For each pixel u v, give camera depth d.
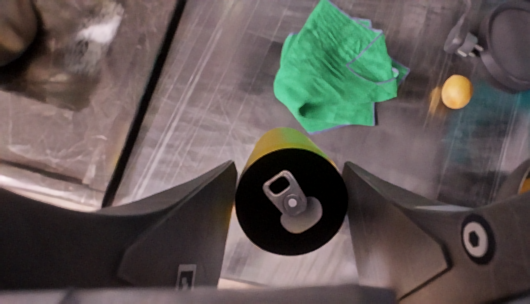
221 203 0.114
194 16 0.434
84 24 0.553
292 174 0.130
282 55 0.447
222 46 0.438
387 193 0.089
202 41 0.432
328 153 0.455
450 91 0.477
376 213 0.095
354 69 0.467
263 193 0.130
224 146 0.422
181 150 0.409
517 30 0.546
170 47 0.421
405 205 0.075
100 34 0.556
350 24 0.485
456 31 0.496
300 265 0.427
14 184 0.351
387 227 0.085
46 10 0.541
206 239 0.098
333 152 0.457
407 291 0.073
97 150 0.382
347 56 0.475
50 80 0.530
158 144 0.403
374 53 0.475
